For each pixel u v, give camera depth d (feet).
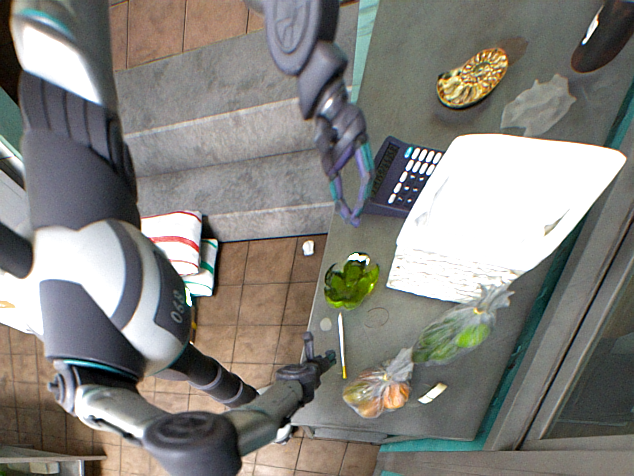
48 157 0.703
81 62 0.678
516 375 1.427
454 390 1.611
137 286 0.844
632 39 1.134
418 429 1.715
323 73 0.737
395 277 1.461
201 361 1.644
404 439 2.661
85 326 0.833
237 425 0.693
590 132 1.226
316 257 3.984
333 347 1.736
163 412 0.775
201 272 4.108
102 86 0.720
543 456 1.151
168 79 3.151
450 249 1.156
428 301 1.541
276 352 4.477
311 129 3.124
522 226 1.220
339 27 2.650
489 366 1.537
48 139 0.694
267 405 0.810
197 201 3.813
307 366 0.997
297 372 0.971
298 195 3.467
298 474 4.881
